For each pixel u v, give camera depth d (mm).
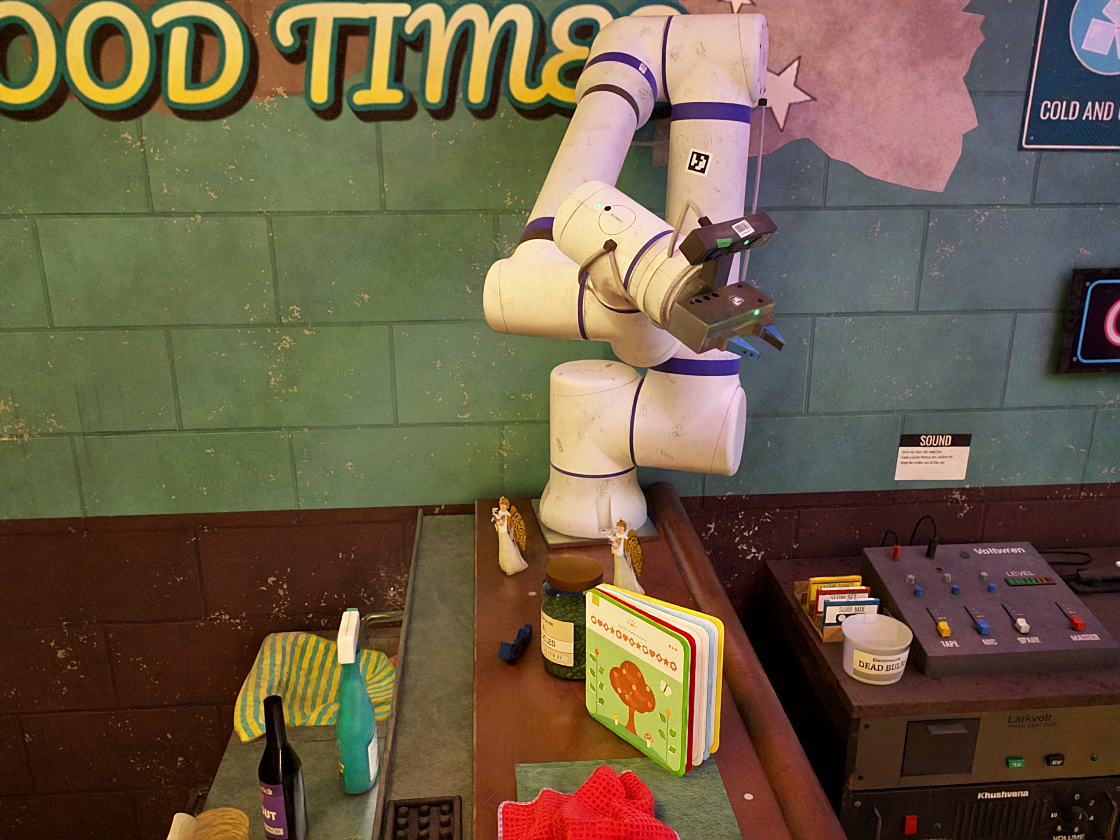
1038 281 1903
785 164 1790
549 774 1141
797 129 1771
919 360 1936
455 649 1452
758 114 1757
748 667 1319
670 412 1635
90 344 1791
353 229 1764
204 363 1820
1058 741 1641
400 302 1813
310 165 1722
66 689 2014
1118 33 1761
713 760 1165
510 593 1563
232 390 1841
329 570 1977
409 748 1232
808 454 1982
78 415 1832
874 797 1647
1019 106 1791
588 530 1723
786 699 1933
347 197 1745
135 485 1885
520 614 1500
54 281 1750
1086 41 1761
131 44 1635
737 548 2038
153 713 2049
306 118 1696
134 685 2024
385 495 1934
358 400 1867
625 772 1130
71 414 1830
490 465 1932
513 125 1728
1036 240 1876
